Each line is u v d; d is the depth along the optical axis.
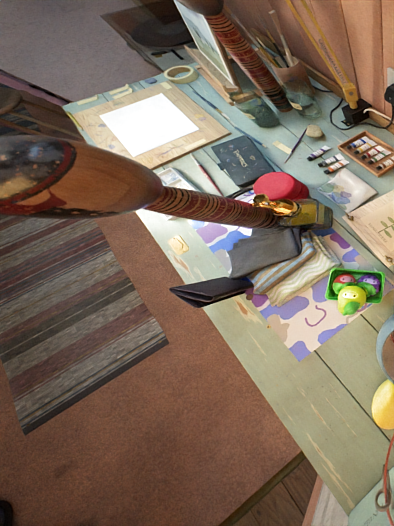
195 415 0.882
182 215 0.247
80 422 0.866
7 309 1.026
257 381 0.353
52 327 0.999
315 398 0.346
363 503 0.291
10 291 1.059
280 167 0.534
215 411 0.889
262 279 0.401
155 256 1.151
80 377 0.924
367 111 0.580
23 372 0.926
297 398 0.345
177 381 0.928
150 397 0.904
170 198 0.223
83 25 0.845
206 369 0.948
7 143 0.132
